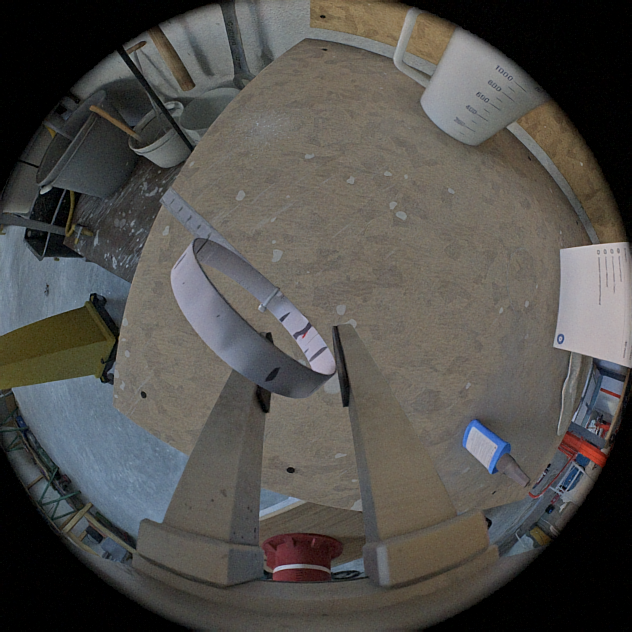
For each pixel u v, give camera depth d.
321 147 0.175
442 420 0.198
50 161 0.228
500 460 0.133
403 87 0.164
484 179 0.176
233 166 0.177
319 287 0.187
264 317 0.189
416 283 0.187
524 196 0.176
